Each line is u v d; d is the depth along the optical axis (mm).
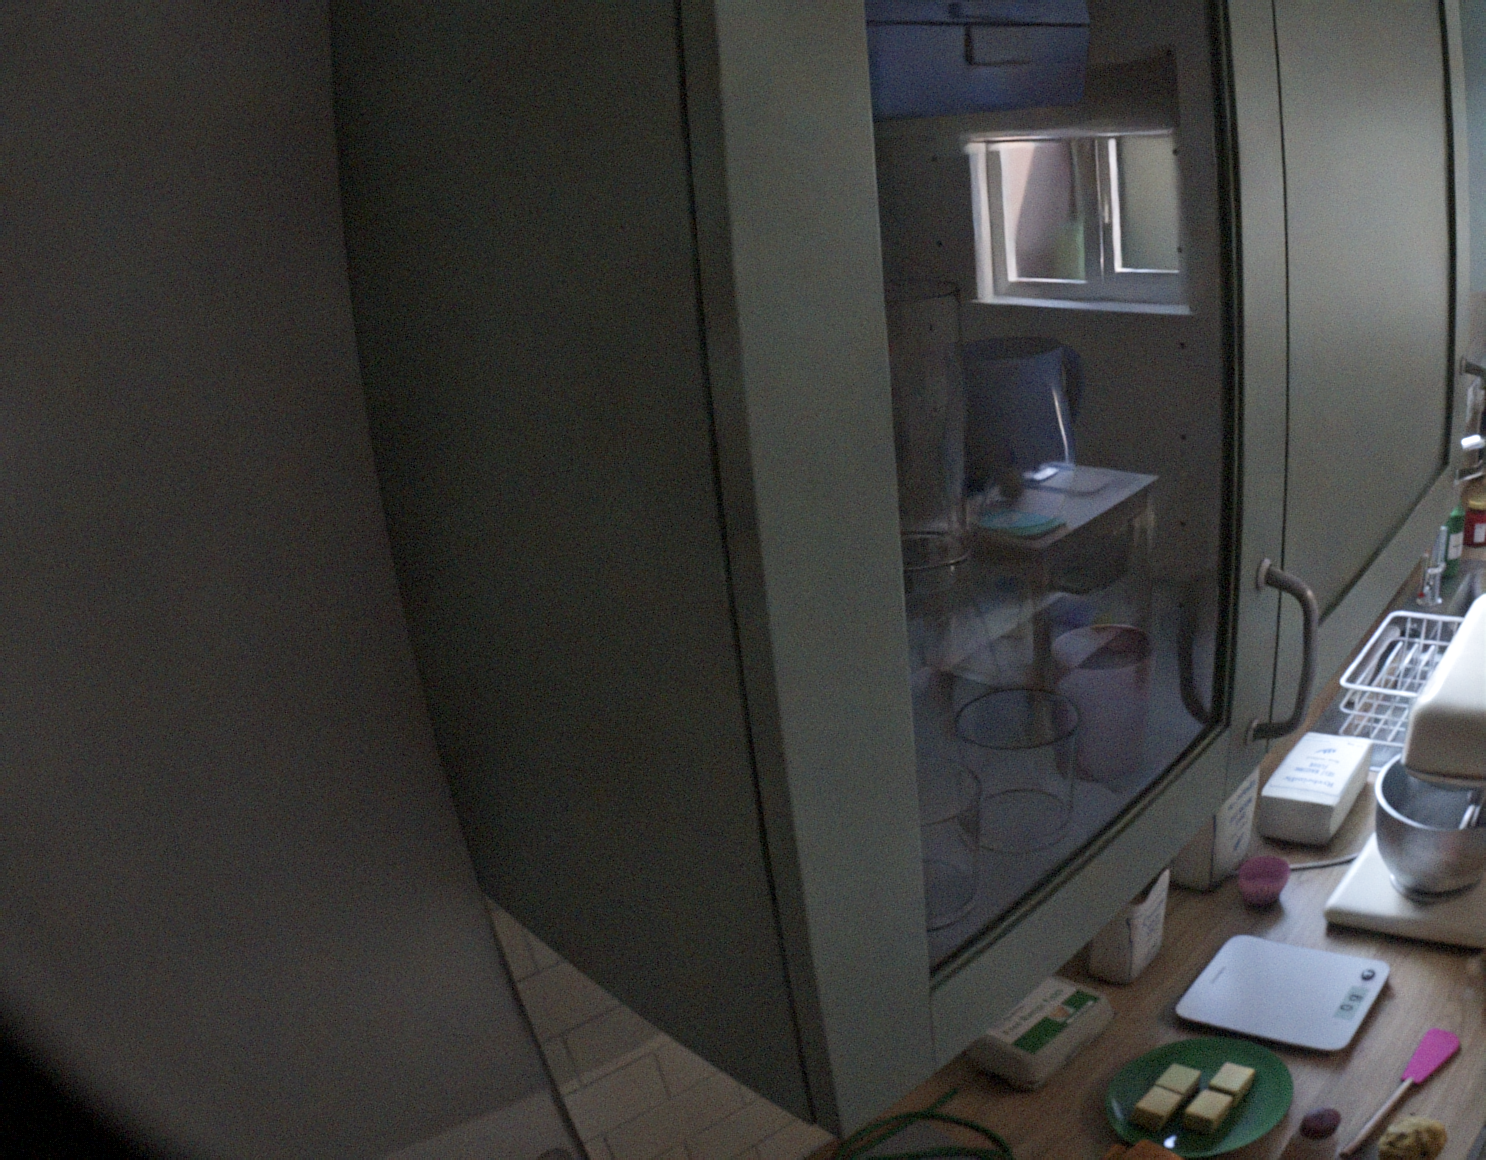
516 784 532
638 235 399
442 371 517
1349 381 835
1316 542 769
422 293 523
